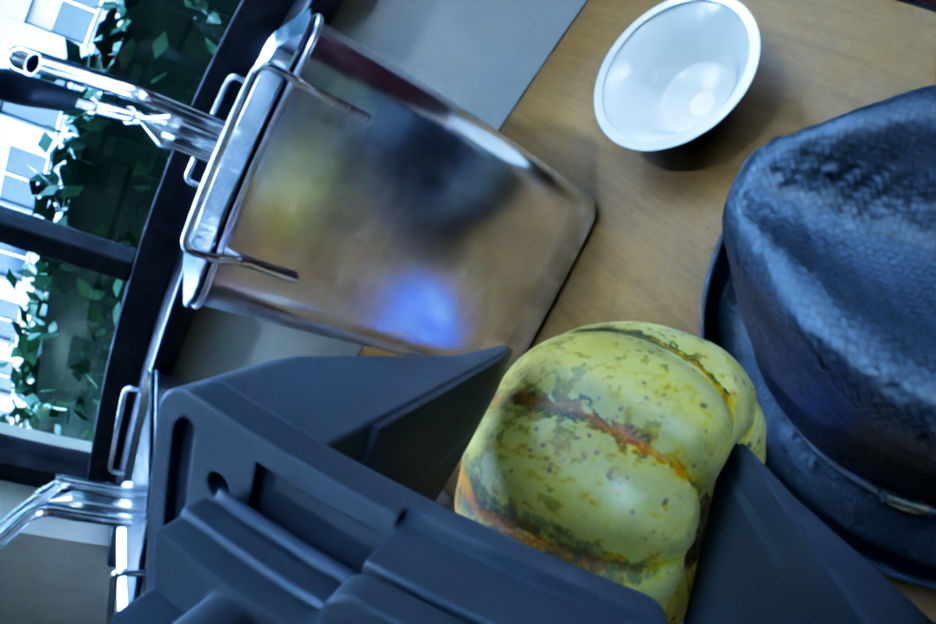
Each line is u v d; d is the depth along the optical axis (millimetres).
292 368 66
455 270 327
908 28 213
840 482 206
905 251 137
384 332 318
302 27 256
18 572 658
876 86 229
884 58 226
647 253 338
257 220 247
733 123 305
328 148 251
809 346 142
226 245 243
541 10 506
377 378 74
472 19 486
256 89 357
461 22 484
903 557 167
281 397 57
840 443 162
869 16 235
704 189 313
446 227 310
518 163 319
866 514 191
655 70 338
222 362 611
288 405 56
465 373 92
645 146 300
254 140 226
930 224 129
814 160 156
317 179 255
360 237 282
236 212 236
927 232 131
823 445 184
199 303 251
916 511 159
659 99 344
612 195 375
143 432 375
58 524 675
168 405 51
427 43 484
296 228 260
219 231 236
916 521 171
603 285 361
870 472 164
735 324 274
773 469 231
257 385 57
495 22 497
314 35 221
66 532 675
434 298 327
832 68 253
